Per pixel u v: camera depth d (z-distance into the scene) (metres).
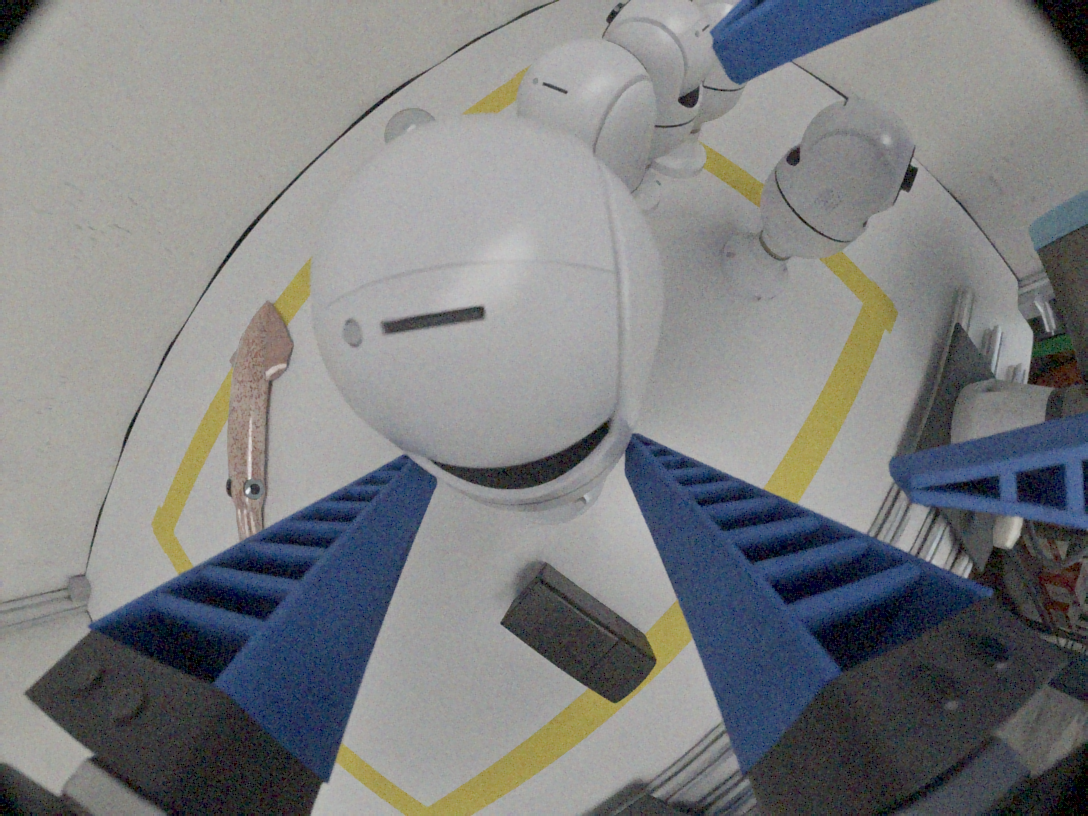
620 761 0.208
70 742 0.127
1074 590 0.355
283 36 0.160
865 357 0.229
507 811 0.206
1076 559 0.085
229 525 0.248
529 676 0.222
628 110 0.102
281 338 0.253
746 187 0.251
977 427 0.164
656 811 0.176
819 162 0.114
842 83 0.250
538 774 0.210
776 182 0.149
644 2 0.097
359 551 0.055
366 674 0.228
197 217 0.225
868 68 0.209
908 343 0.227
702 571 0.051
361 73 0.247
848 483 0.220
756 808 0.185
